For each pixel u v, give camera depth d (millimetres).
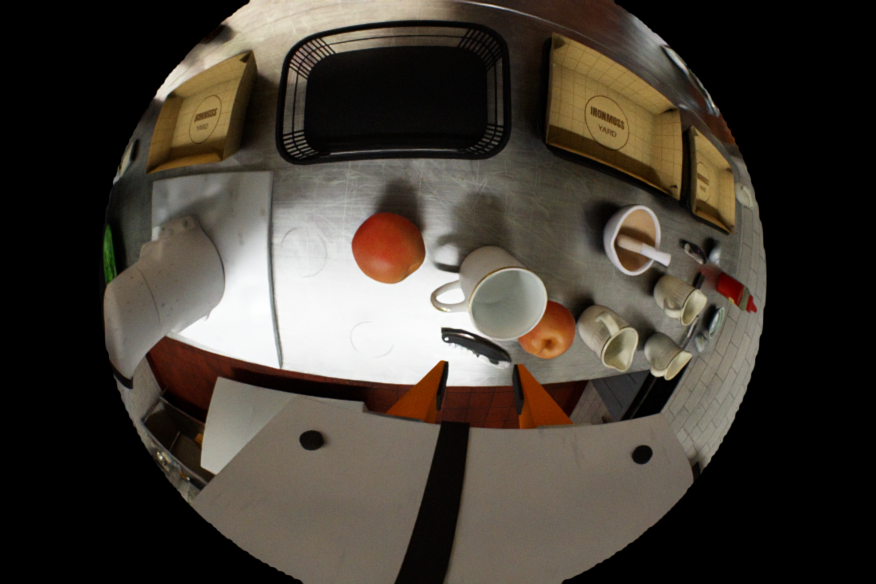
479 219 322
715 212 310
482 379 411
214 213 290
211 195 280
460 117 275
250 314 346
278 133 232
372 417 64
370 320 366
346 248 330
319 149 281
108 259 274
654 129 264
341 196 307
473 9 216
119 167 175
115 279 121
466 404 1687
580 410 1574
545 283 355
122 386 81
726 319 543
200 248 282
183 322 260
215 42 172
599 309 335
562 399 1733
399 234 256
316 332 372
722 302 399
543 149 292
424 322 370
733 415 255
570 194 312
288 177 294
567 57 223
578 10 195
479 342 372
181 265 243
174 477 855
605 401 1010
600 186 308
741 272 455
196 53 162
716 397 484
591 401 1473
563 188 310
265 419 1281
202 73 172
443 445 54
